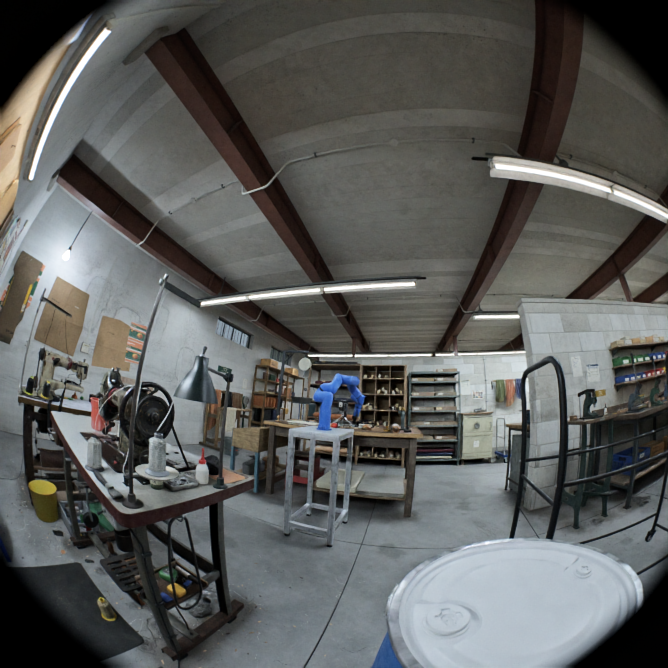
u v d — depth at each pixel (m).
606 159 0.733
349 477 1.743
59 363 0.889
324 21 0.510
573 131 0.729
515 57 0.450
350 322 4.941
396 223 2.294
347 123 1.275
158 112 0.921
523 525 1.109
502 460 3.335
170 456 0.777
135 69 0.464
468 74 0.722
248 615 0.476
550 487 1.317
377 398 4.536
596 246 1.733
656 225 0.746
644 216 0.886
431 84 0.876
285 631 0.421
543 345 1.780
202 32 0.423
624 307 1.479
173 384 3.350
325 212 2.223
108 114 0.703
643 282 1.805
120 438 0.539
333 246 2.772
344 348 7.614
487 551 0.308
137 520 0.292
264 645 0.314
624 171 0.684
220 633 0.316
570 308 1.770
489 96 0.824
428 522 1.556
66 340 1.574
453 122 1.122
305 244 2.629
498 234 2.082
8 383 0.700
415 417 4.377
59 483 0.607
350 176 1.769
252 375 5.698
